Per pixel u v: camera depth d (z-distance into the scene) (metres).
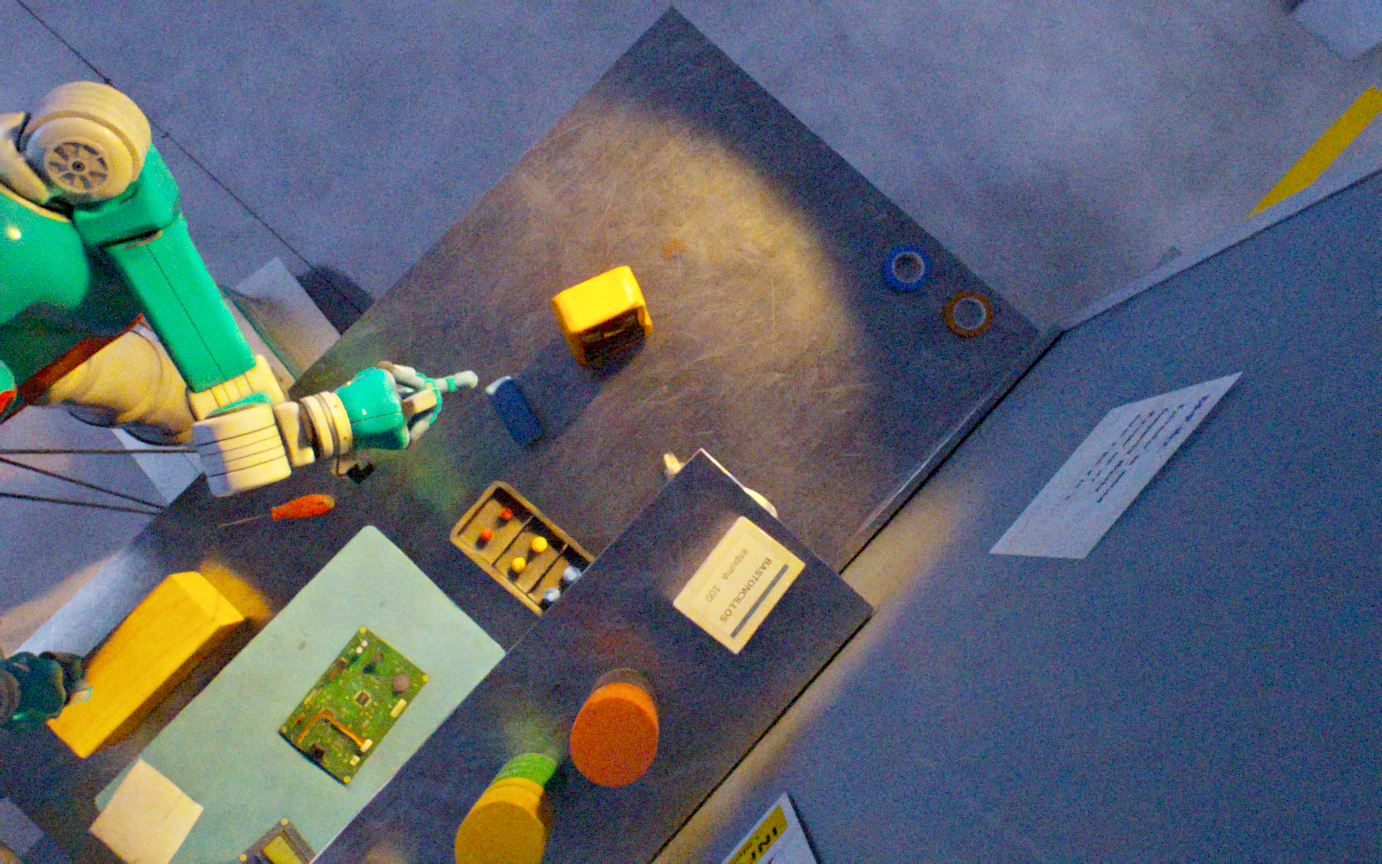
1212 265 1.088
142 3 2.546
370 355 1.569
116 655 1.433
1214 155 2.518
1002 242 2.494
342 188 2.501
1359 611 0.413
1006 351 1.574
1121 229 2.498
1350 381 0.587
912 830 0.595
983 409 1.504
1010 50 2.545
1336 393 0.589
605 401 1.563
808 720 0.987
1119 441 0.833
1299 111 2.530
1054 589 0.708
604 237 1.590
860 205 1.598
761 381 1.568
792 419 1.562
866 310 1.580
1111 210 2.503
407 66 2.534
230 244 2.485
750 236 1.592
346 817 1.497
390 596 1.529
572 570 1.519
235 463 1.028
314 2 2.549
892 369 1.571
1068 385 1.205
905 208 2.502
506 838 0.889
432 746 1.082
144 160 1.173
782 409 1.563
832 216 1.596
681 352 1.572
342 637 1.523
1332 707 0.382
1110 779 0.464
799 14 2.553
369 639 1.519
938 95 2.532
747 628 1.046
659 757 1.081
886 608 1.079
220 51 2.535
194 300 1.235
